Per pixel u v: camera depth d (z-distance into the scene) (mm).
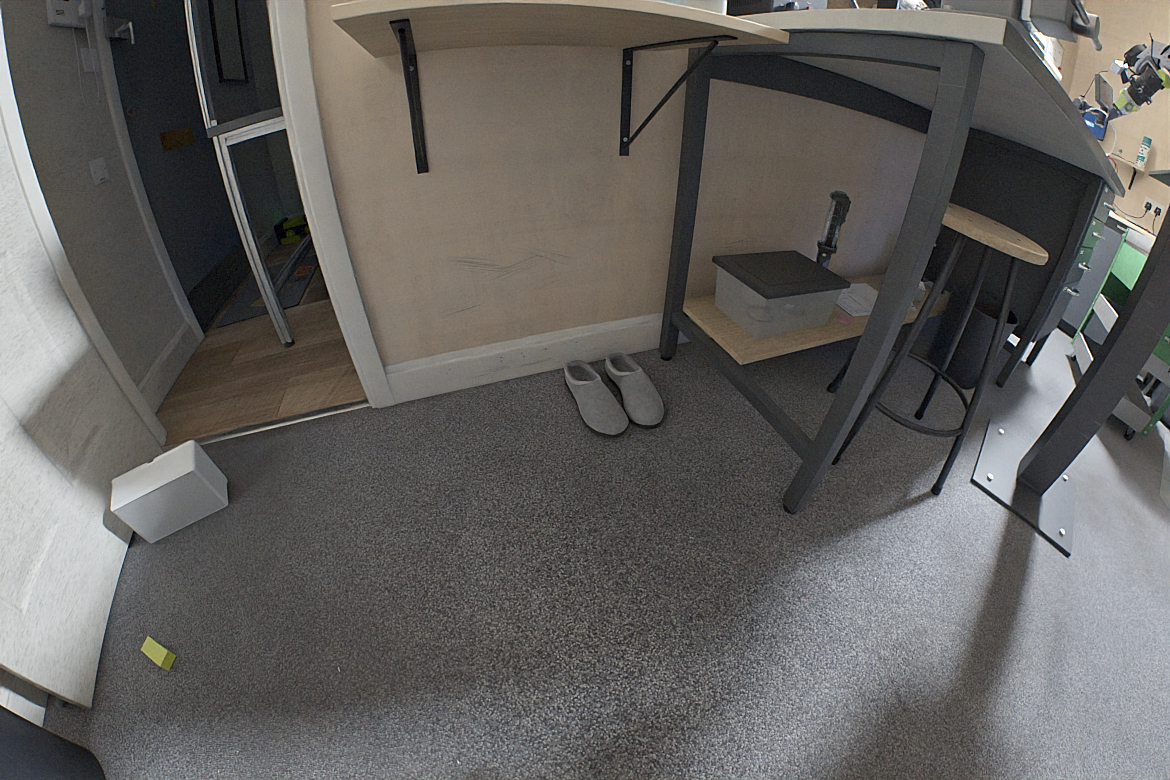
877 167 1158
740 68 754
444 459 920
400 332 966
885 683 505
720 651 592
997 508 756
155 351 1034
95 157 660
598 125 830
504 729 492
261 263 1085
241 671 485
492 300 1009
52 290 464
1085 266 880
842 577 680
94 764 226
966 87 290
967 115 315
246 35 1594
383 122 672
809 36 462
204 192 1395
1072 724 316
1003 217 1019
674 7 386
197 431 937
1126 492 701
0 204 280
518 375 1161
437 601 655
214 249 1507
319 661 536
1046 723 344
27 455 362
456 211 844
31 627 256
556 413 1050
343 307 853
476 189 830
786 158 1033
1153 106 741
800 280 948
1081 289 1424
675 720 506
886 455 925
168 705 389
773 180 1067
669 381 1158
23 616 248
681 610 655
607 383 1147
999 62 272
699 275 1190
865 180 1177
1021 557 637
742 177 1030
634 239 1044
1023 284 1012
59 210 547
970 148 1051
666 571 716
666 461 929
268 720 434
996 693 429
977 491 806
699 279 1199
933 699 460
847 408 608
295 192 2411
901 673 512
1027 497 754
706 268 1183
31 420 387
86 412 561
